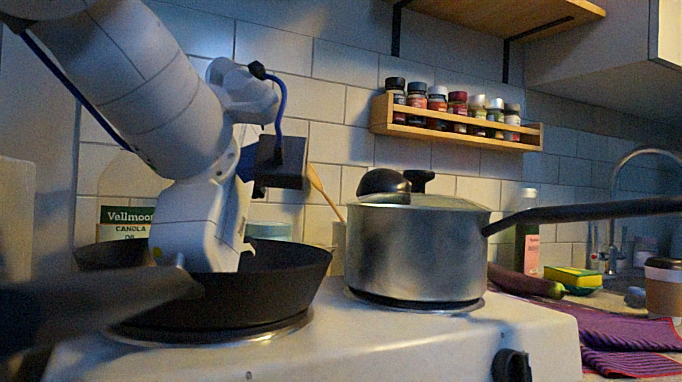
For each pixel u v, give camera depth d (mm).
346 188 856
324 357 296
